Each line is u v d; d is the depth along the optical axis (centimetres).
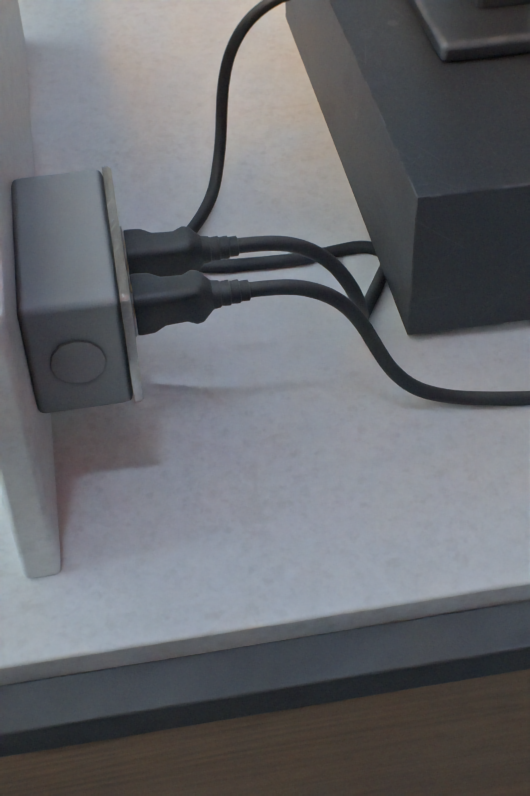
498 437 70.7
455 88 77.2
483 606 64.1
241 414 72.6
